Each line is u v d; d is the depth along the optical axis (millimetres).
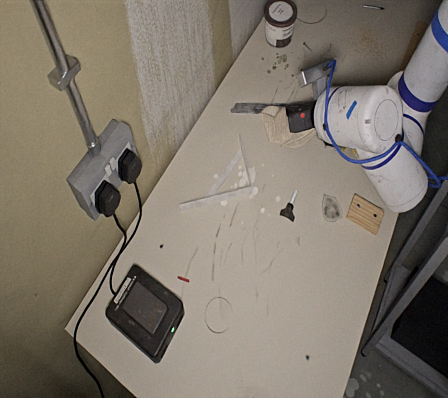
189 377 819
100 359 842
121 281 921
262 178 1040
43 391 908
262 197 1013
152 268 934
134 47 794
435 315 1412
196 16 972
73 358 981
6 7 524
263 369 821
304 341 845
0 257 658
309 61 1236
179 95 1026
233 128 1122
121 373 827
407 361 1440
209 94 1191
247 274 919
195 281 915
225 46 1181
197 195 1023
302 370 818
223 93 1186
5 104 571
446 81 742
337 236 956
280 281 908
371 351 1605
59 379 954
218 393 803
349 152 1070
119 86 792
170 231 977
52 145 680
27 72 586
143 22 793
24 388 838
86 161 755
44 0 547
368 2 1359
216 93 1187
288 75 1211
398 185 771
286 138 1054
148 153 981
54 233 761
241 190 999
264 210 995
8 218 646
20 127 608
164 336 811
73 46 650
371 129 700
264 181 1036
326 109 784
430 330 1389
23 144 624
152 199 1022
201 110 1177
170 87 972
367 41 1269
